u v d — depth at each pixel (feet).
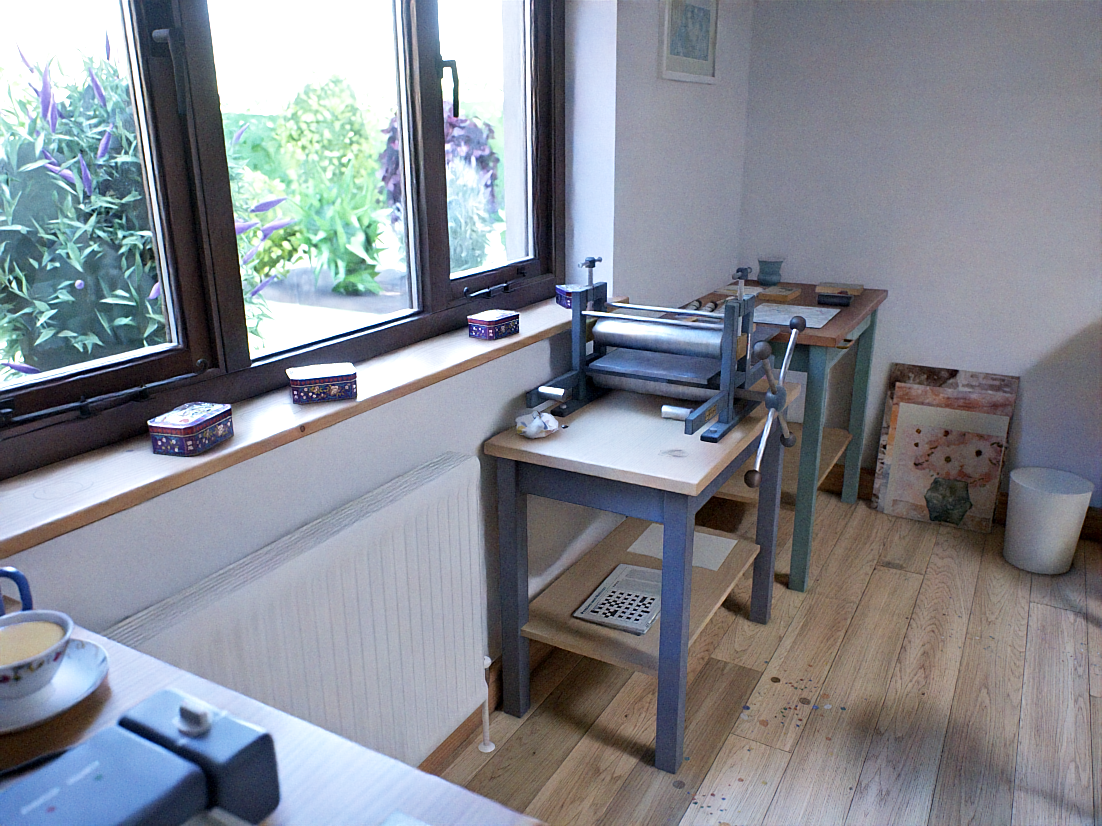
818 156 10.318
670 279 9.242
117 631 3.764
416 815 2.267
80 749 2.138
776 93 10.353
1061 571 9.230
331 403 4.981
